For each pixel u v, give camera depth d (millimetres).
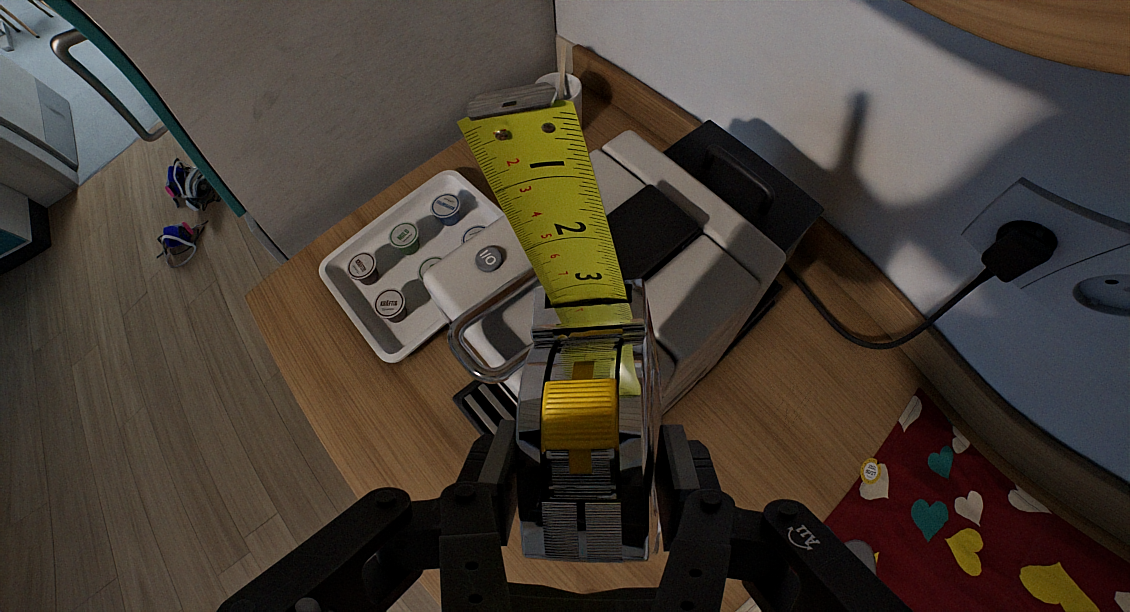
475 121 106
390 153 673
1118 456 351
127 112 392
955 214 356
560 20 682
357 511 107
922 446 445
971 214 340
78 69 338
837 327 516
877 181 426
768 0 392
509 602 77
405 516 109
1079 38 97
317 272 606
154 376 1535
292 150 556
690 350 285
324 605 83
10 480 1370
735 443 478
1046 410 371
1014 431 394
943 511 407
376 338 545
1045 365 348
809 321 530
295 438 1413
